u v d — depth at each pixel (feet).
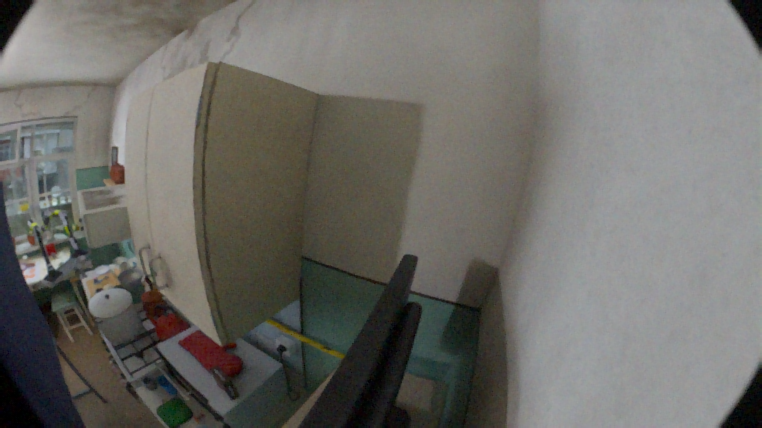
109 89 4.358
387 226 1.781
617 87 0.348
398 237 1.767
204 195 1.123
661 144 0.220
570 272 0.500
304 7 1.666
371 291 1.943
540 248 0.798
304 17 1.688
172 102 1.054
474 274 1.613
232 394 1.673
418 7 1.358
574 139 0.638
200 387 1.667
